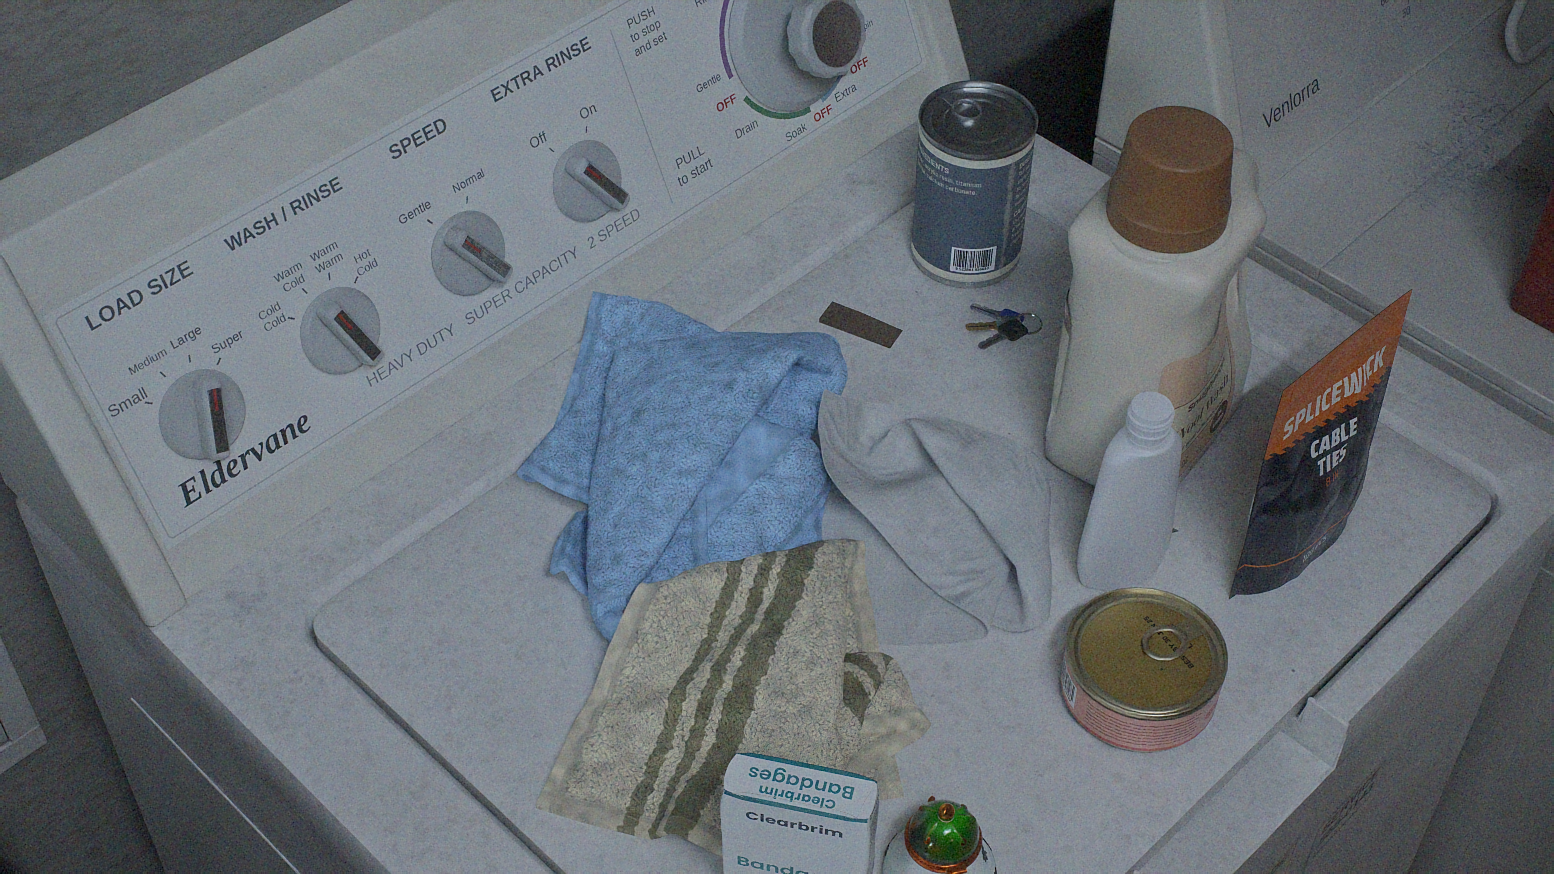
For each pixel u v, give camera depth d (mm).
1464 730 1419
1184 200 1048
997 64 1865
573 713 1098
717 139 1333
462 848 1043
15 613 1332
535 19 1229
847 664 1096
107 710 1350
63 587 1244
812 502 1180
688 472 1148
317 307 1162
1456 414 1254
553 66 1242
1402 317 1091
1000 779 1071
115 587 1138
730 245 1356
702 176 1331
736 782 945
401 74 1178
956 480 1181
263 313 1149
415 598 1151
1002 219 1287
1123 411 1138
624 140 1286
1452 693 1314
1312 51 1392
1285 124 1393
